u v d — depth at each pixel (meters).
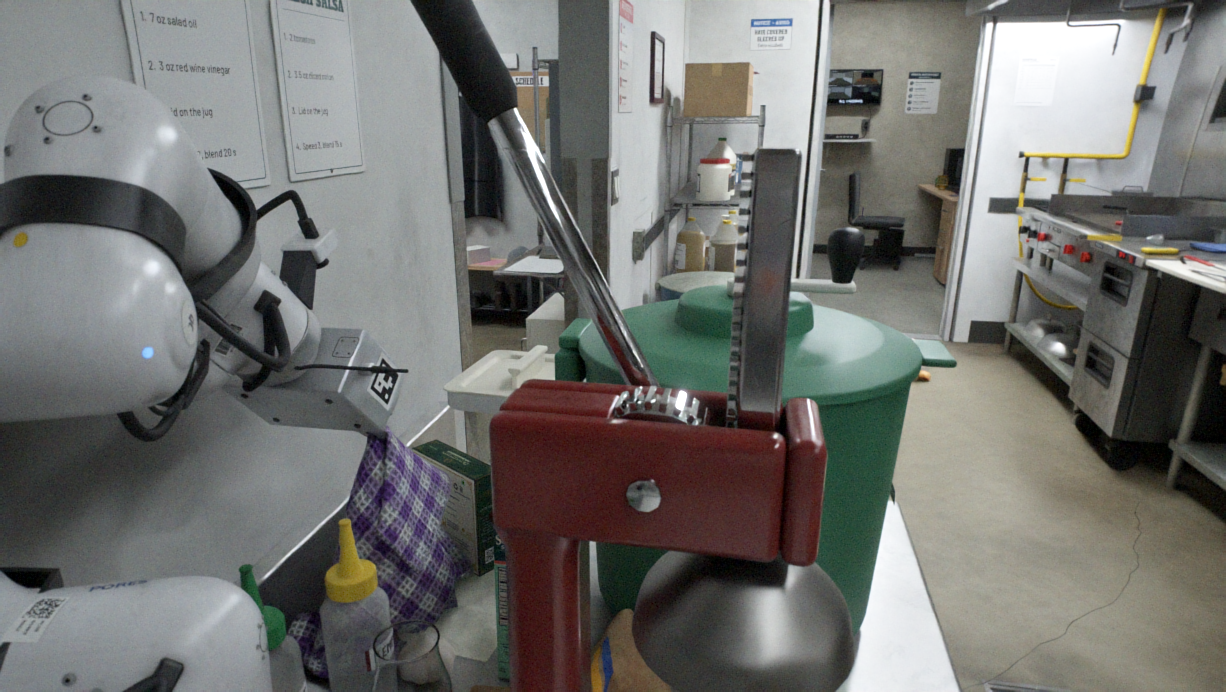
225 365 0.551
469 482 0.869
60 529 0.534
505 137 0.360
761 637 0.324
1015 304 4.542
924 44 7.205
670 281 3.377
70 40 0.518
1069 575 2.416
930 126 7.415
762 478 0.313
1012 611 2.245
